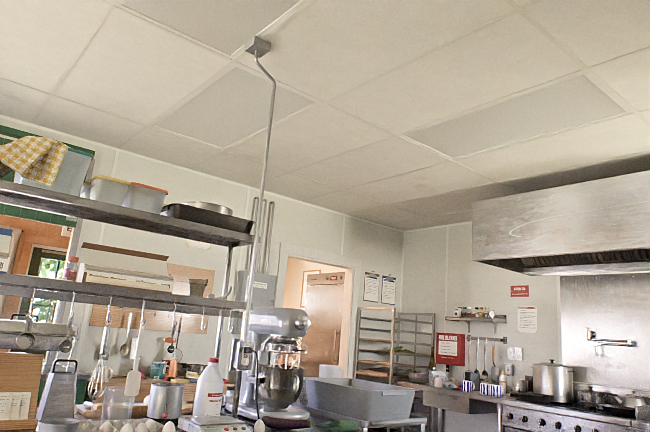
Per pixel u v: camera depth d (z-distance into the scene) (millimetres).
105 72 2740
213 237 2344
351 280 5358
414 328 5563
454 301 5228
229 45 2386
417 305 5600
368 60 2409
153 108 3151
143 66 2642
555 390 3883
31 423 1673
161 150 3908
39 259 5737
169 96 2966
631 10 1916
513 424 3707
